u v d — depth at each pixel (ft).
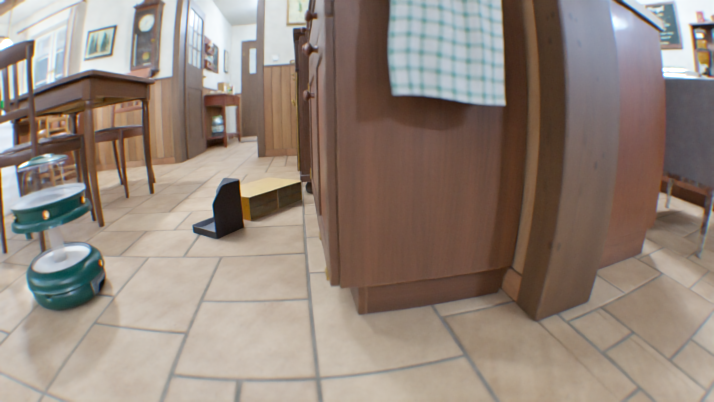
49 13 7.778
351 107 1.904
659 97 2.286
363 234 2.105
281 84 10.733
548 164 1.897
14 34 7.362
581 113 1.663
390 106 1.936
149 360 1.628
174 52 9.738
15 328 1.391
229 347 1.900
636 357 1.314
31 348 1.281
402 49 1.628
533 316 2.034
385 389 1.580
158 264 3.020
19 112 2.417
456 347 1.893
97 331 1.768
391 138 1.984
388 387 1.594
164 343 1.831
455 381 1.587
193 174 8.301
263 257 3.321
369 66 1.858
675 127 2.638
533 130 2.051
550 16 1.594
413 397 1.502
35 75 8.893
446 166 2.081
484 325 2.087
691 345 1.118
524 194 2.223
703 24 3.438
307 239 3.822
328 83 1.862
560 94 1.685
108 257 3.053
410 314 2.313
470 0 1.603
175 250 3.404
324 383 1.636
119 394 1.258
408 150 2.018
